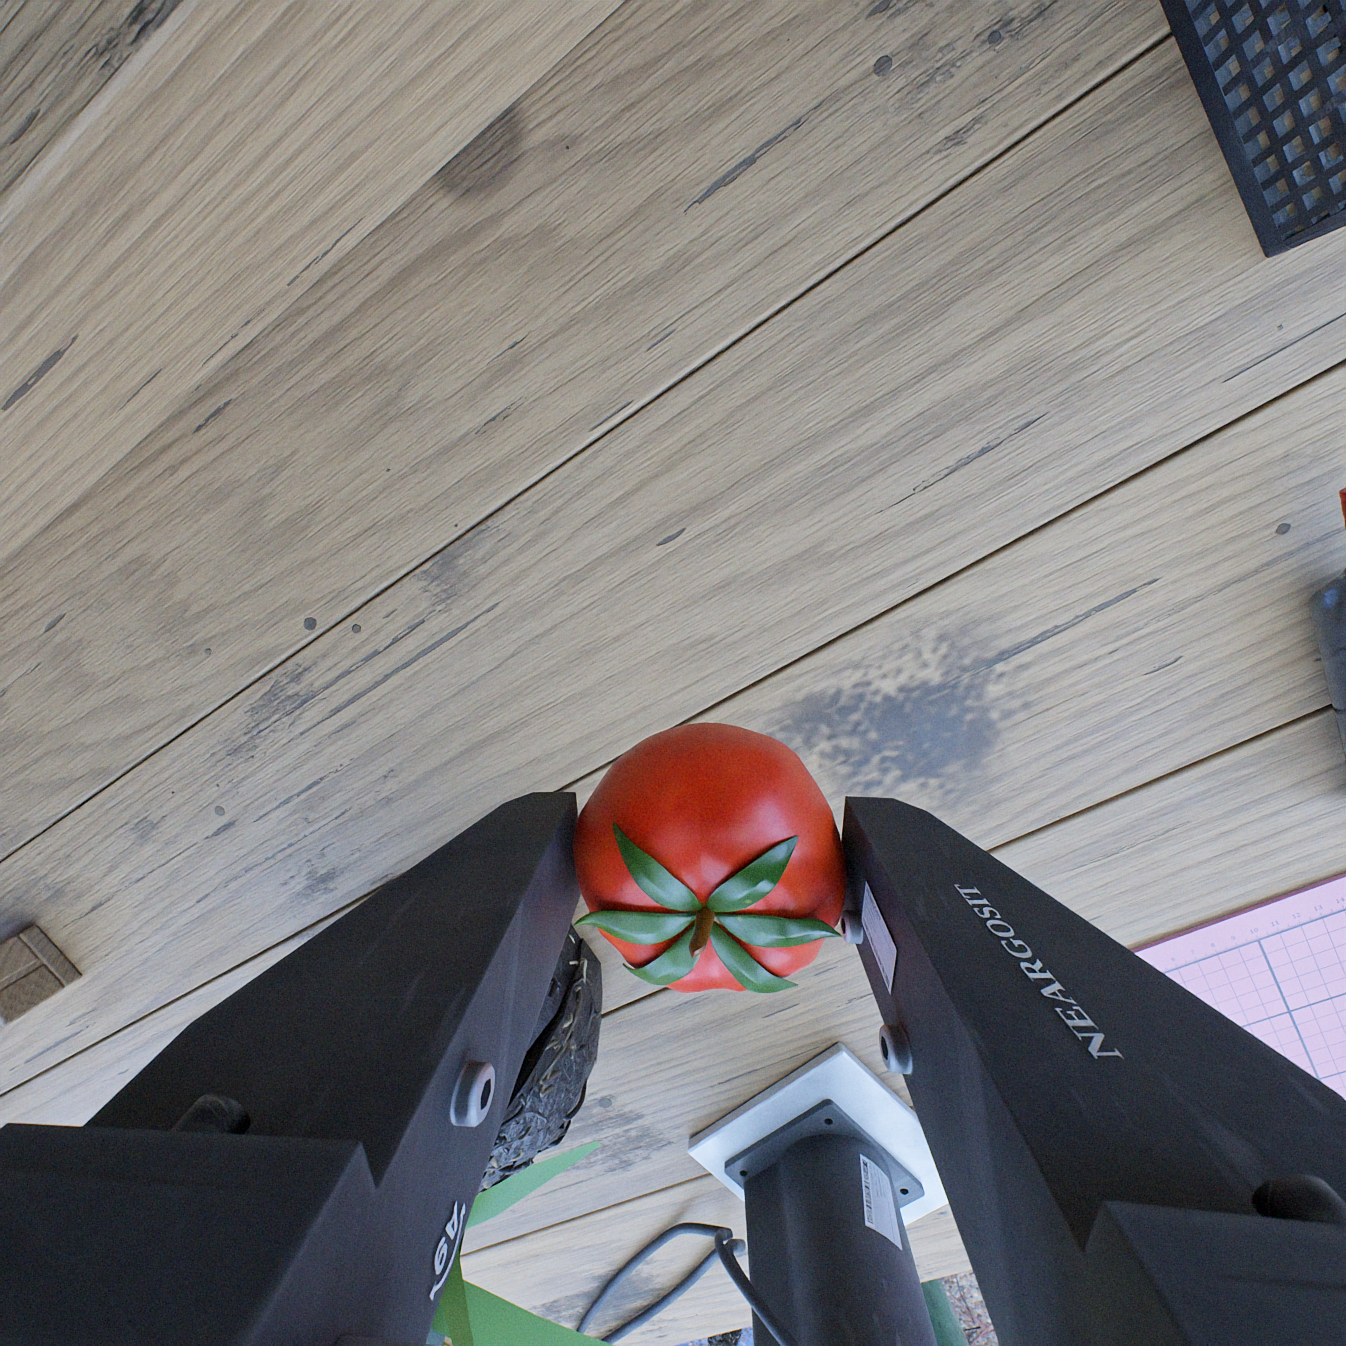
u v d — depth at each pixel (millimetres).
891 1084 305
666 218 213
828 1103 299
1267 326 202
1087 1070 53
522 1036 79
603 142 209
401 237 225
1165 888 260
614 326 225
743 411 228
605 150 210
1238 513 218
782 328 219
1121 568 227
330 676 279
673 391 229
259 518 262
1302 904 252
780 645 250
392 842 300
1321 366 203
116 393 226
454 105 196
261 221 195
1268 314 201
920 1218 327
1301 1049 271
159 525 268
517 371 233
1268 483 214
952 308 211
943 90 195
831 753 261
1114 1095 50
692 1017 308
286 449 252
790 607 246
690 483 237
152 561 273
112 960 345
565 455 240
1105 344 209
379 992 64
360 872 307
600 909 96
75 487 259
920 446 224
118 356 212
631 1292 371
